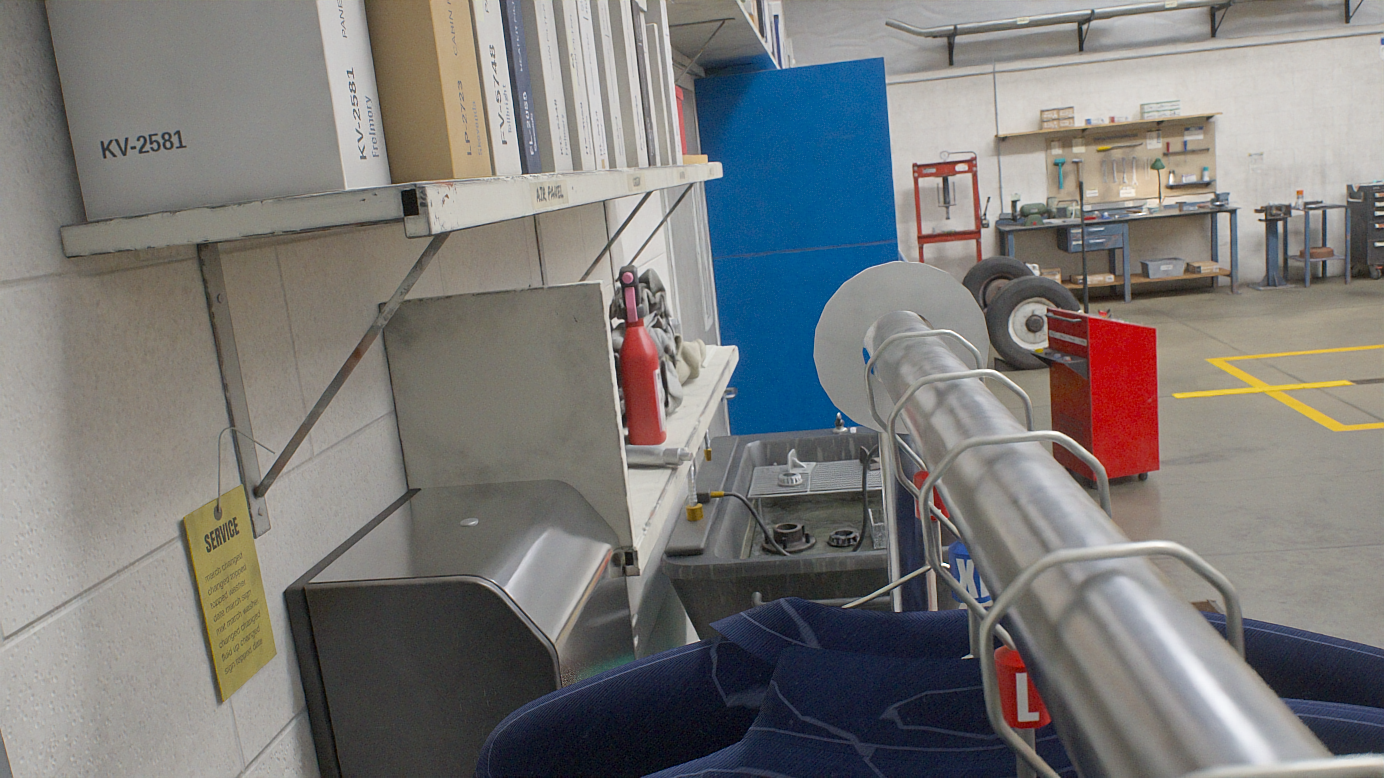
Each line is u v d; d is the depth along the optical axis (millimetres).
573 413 1188
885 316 538
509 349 1182
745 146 4170
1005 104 11984
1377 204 11147
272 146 689
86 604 703
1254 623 464
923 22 12040
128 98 693
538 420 1195
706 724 482
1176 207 11959
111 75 692
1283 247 11804
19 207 671
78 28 688
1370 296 10422
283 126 685
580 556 1096
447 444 1214
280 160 690
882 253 4190
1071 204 11971
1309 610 4067
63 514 689
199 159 696
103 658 714
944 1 11965
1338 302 10291
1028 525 232
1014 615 214
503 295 1171
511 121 892
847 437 3124
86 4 684
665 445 1653
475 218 756
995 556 236
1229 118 11725
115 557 735
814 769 385
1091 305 11678
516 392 1191
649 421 1648
